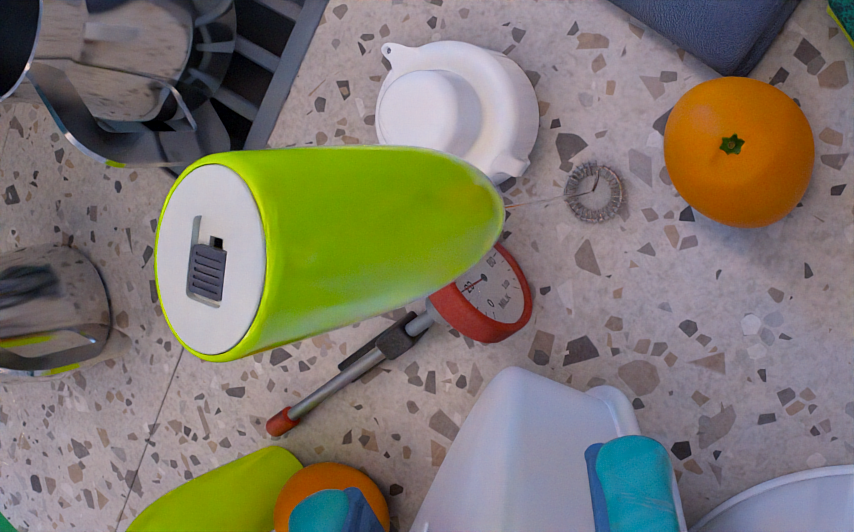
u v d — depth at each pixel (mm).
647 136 309
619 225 320
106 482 487
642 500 124
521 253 340
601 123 317
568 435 220
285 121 385
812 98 279
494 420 246
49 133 466
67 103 330
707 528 304
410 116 304
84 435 490
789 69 281
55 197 471
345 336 387
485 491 205
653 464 129
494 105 309
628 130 313
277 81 387
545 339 341
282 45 432
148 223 437
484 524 185
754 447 306
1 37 377
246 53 405
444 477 311
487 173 316
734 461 311
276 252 135
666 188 309
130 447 471
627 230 319
